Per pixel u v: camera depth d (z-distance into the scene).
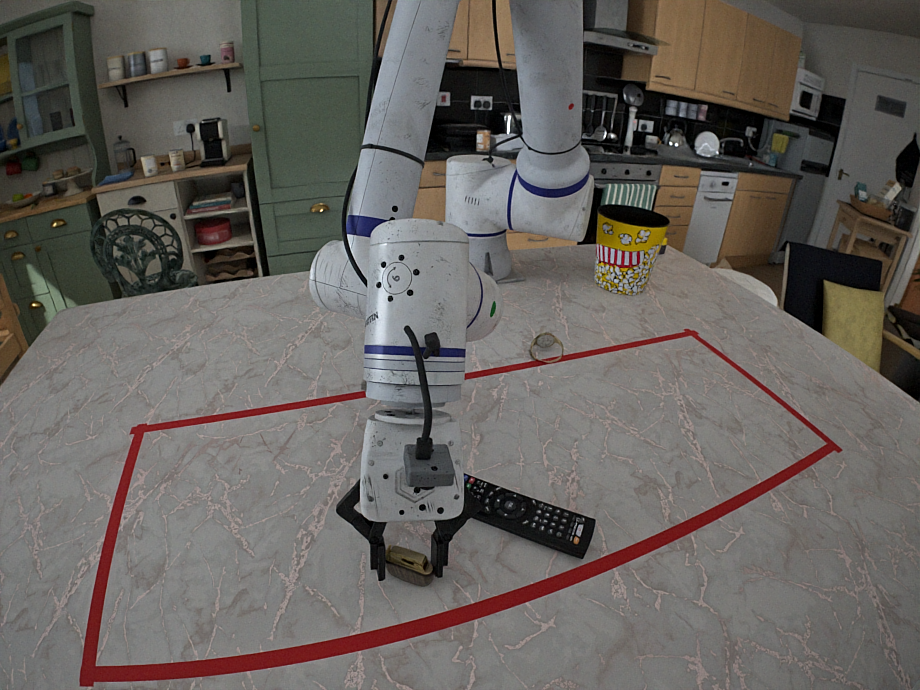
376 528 0.408
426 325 0.387
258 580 0.426
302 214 2.197
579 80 0.684
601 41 2.289
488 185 0.973
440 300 0.392
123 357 0.771
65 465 0.523
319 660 0.358
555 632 0.392
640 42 2.353
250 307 0.961
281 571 0.439
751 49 2.645
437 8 0.503
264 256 2.573
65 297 1.983
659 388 0.745
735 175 2.917
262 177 2.025
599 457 0.605
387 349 0.389
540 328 0.914
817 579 0.407
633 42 2.342
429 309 0.388
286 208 2.146
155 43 1.864
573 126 0.758
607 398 0.720
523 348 0.846
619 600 0.419
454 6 0.523
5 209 1.777
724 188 2.913
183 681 0.317
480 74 2.549
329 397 0.703
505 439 0.635
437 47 0.520
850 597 0.376
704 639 0.370
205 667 0.334
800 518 0.489
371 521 0.428
